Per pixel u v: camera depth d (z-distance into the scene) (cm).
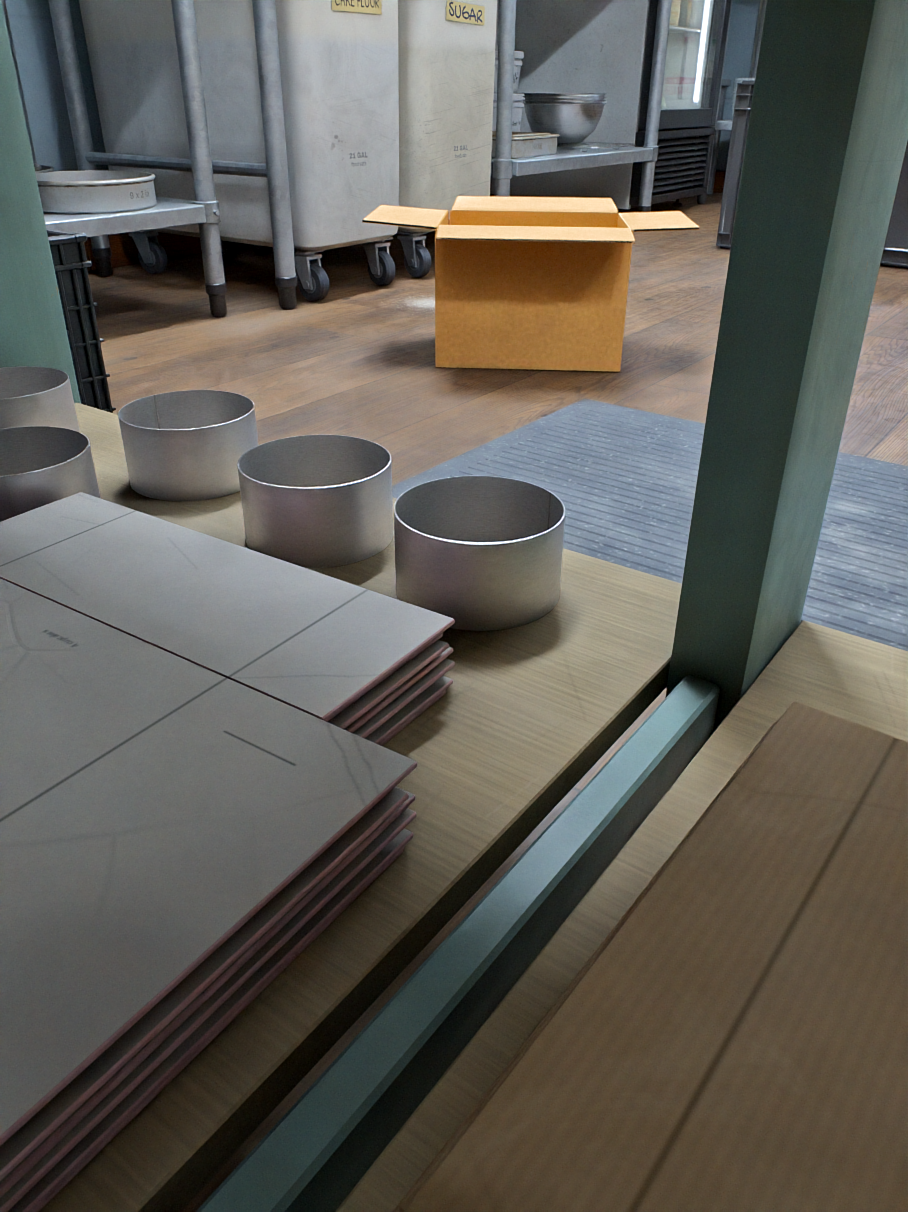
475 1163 17.6
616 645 46.5
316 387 142.3
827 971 21.5
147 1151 24.3
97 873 28.0
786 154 33.1
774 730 29.6
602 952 21.9
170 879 27.8
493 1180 17.3
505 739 39.8
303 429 124.9
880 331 178.3
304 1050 27.5
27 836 29.4
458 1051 29.8
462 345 150.5
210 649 39.2
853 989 21.1
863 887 23.8
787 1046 19.8
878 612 81.3
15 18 199.1
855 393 141.6
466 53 208.7
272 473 59.0
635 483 107.2
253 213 194.0
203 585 44.3
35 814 30.3
